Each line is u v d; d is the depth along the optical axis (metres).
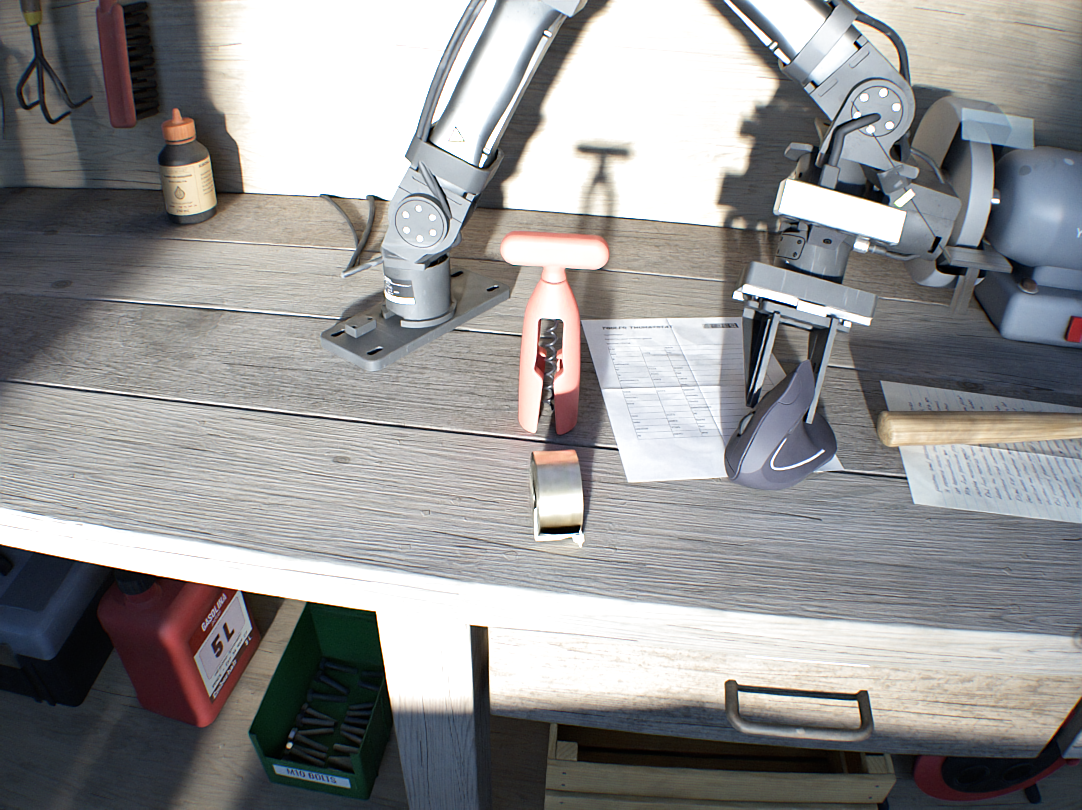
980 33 0.817
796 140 0.918
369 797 1.038
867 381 0.712
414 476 0.587
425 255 0.714
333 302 0.798
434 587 0.509
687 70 0.891
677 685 0.597
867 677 0.568
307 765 1.006
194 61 0.950
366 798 1.033
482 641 0.656
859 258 0.934
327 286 0.826
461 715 0.646
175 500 0.554
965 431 0.620
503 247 0.560
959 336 0.789
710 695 0.599
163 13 0.918
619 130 0.941
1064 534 0.550
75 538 0.537
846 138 0.570
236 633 1.157
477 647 0.630
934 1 0.807
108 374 0.682
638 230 0.970
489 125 0.633
